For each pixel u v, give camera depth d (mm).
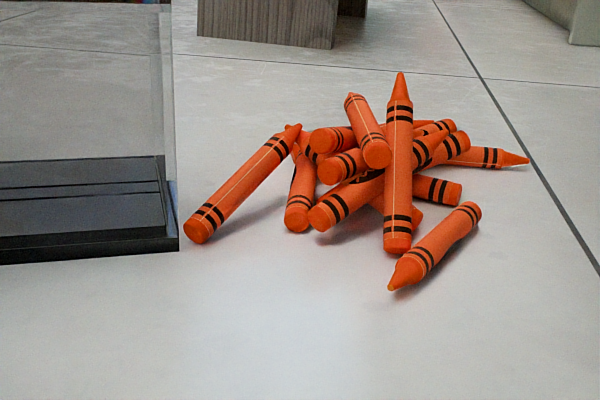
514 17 1112
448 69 722
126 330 262
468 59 777
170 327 265
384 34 894
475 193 410
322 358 253
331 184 337
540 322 284
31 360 242
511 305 295
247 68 671
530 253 342
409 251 308
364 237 347
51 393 227
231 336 262
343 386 239
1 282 288
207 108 539
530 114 579
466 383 245
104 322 266
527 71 736
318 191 398
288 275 307
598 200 411
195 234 325
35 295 280
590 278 322
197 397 230
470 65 747
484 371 252
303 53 753
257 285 298
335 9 770
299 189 360
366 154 326
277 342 261
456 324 279
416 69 713
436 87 646
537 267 329
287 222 345
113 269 303
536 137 520
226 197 335
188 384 235
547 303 299
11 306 272
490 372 252
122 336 258
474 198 403
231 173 416
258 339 262
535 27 1027
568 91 663
